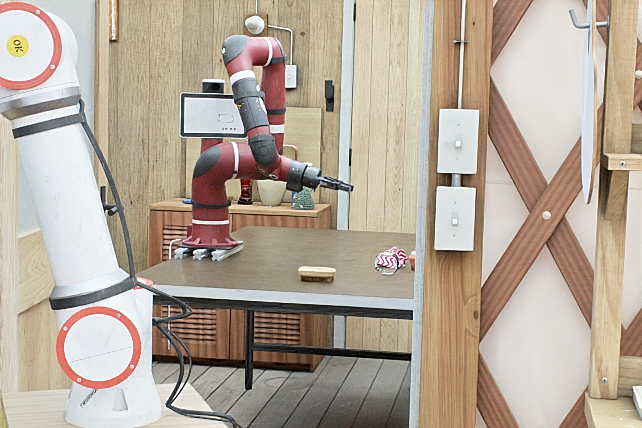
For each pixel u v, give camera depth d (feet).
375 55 19.430
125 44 20.090
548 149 7.086
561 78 7.031
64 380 9.745
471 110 6.748
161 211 18.703
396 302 11.224
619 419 5.329
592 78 5.326
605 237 5.613
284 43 19.649
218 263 13.245
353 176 19.678
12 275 8.123
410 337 19.779
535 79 7.069
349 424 15.695
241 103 12.994
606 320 5.649
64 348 5.212
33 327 8.814
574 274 7.012
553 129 7.069
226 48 13.185
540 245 7.017
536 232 7.016
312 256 14.069
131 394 5.735
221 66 19.858
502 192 7.169
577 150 6.910
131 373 5.245
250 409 16.315
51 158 5.170
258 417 15.922
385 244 15.474
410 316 11.247
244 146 13.647
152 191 20.258
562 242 7.015
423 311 7.057
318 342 19.008
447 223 6.826
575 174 6.924
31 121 5.152
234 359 18.739
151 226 18.753
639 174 6.947
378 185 19.625
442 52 6.896
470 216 6.805
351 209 19.736
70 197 5.199
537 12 7.028
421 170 7.219
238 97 13.008
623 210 5.588
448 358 7.064
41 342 9.038
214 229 13.809
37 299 8.739
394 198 19.602
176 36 19.934
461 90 6.870
